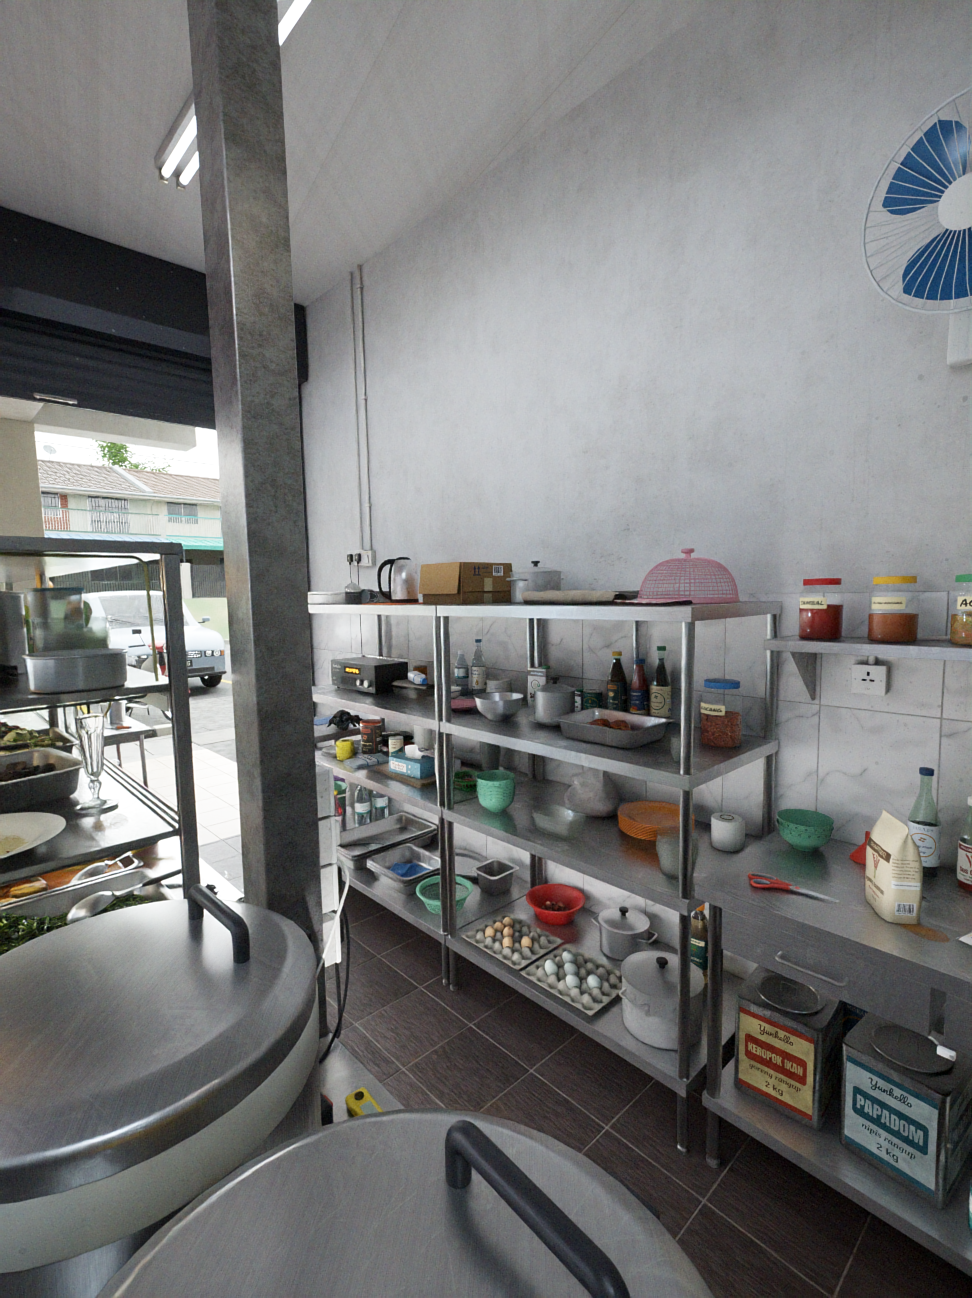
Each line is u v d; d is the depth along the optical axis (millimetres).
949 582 1658
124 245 3262
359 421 3635
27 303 3011
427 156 2636
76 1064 537
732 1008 2012
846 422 1803
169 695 1055
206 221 973
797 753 1977
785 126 1861
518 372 2703
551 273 2531
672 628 2261
